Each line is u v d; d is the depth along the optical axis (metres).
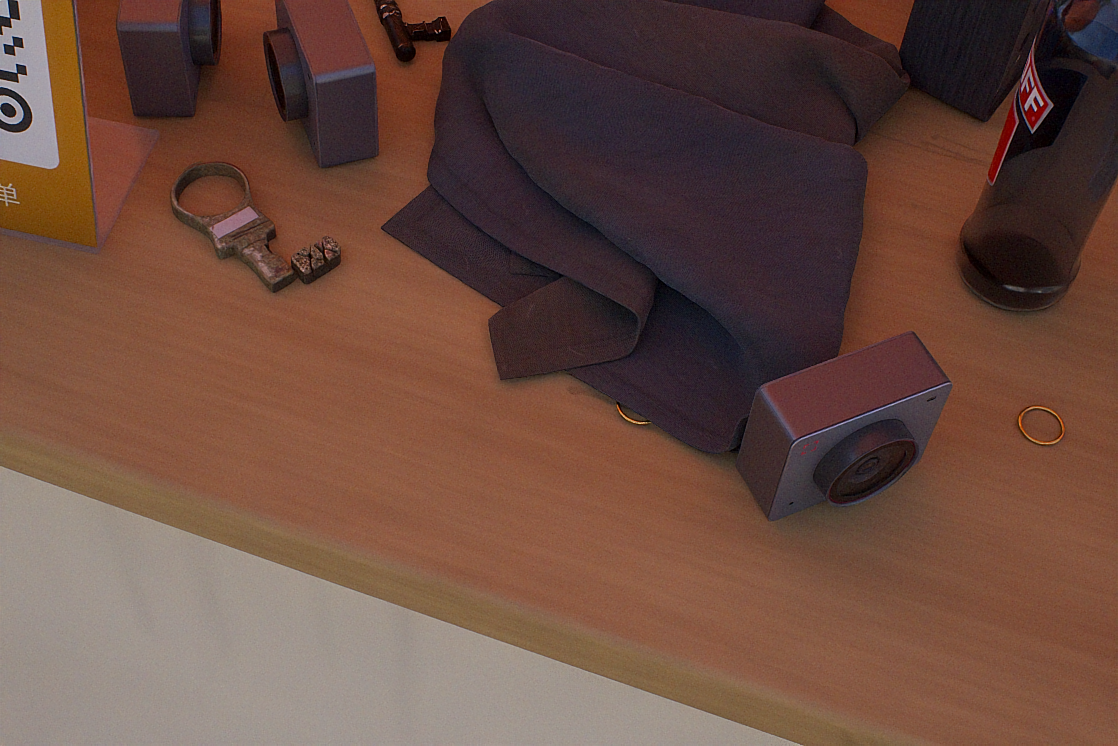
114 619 0.615
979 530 0.481
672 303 0.521
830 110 0.559
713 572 0.467
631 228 0.514
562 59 0.553
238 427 0.487
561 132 0.549
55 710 0.723
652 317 0.517
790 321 0.497
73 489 0.493
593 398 0.501
